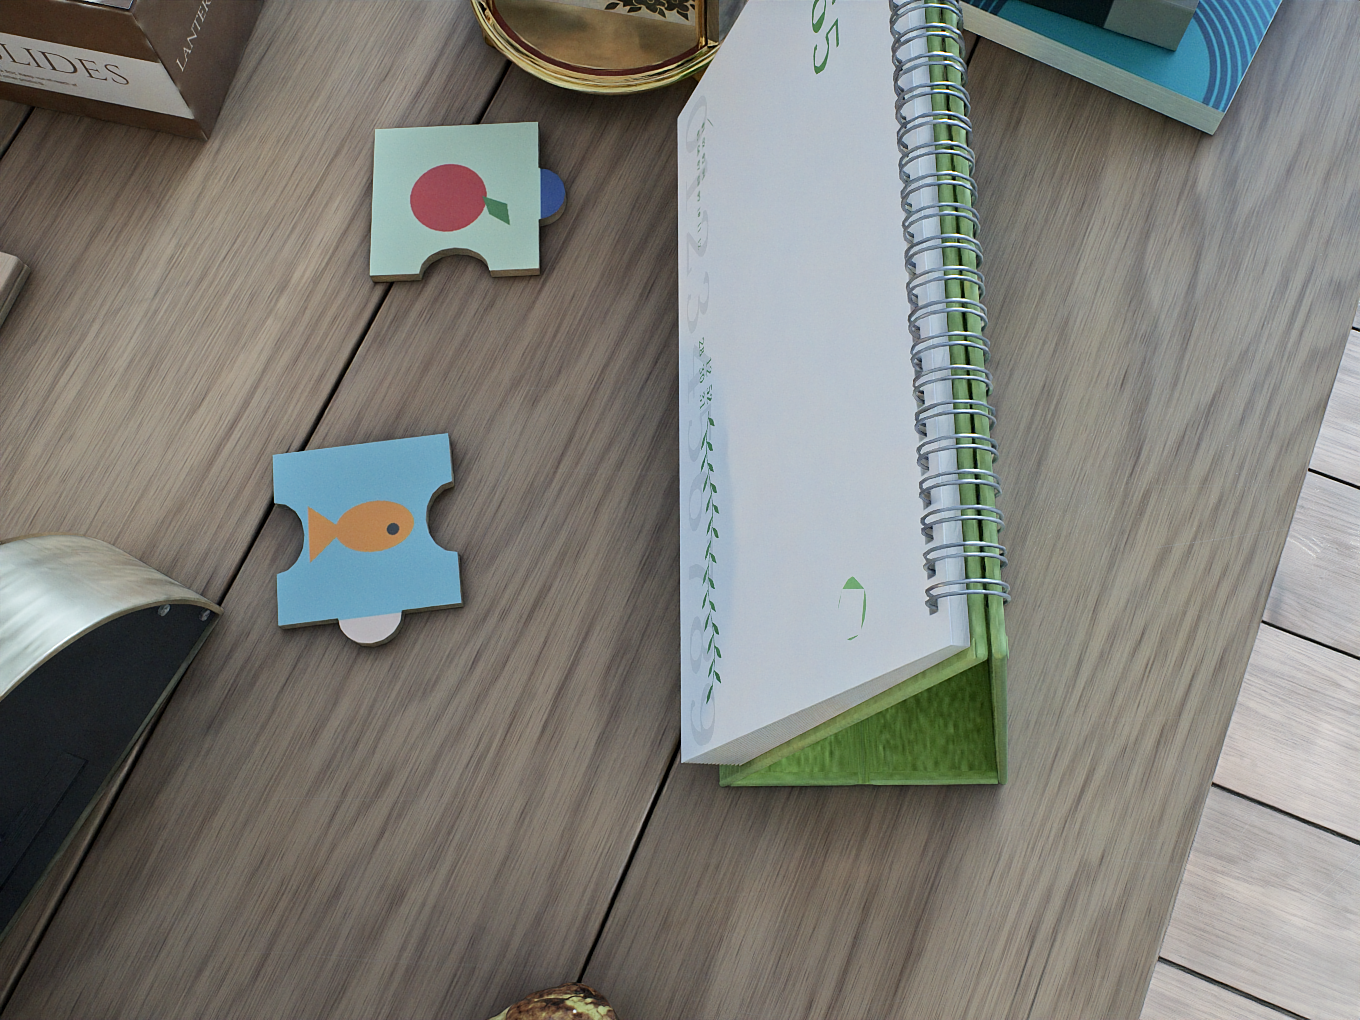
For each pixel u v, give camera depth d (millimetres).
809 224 424
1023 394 560
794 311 428
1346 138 592
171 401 570
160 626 502
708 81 531
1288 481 546
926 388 344
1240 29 592
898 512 352
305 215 595
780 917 500
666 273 581
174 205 598
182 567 548
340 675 532
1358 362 1368
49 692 455
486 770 519
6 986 501
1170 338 566
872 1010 490
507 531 548
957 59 360
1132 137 595
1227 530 540
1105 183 589
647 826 513
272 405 568
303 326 579
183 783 521
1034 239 582
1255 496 544
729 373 477
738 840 509
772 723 415
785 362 431
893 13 370
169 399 570
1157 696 521
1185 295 572
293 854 512
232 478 559
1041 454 552
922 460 344
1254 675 1275
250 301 583
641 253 585
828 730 409
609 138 602
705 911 502
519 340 574
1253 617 530
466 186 589
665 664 530
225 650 537
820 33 431
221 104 610
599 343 572
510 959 498
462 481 555
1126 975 491
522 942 500
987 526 328
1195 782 511
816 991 492
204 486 558
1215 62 587
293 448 562
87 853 518
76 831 514
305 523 545
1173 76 586
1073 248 580
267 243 591
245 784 520
